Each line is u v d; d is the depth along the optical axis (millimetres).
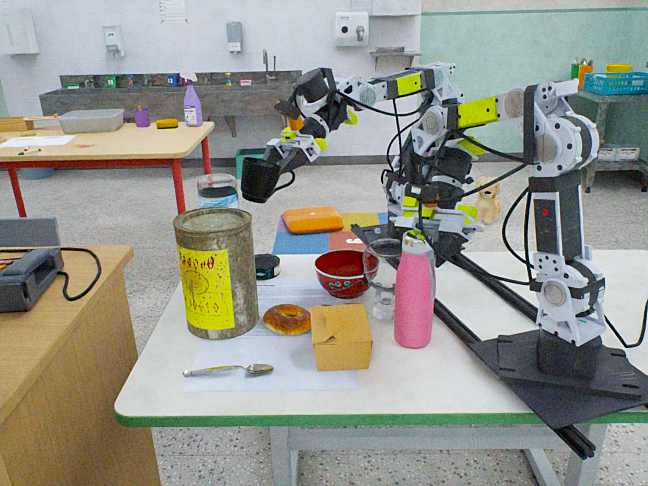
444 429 1276
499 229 3305
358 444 1267
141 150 2346
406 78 1245
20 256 1263
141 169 4760
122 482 1275
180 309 1180
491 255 1400
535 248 3036
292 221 3274
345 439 1262
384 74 4459
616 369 895
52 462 958
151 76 4421
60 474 986
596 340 859
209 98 4117
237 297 1045
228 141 4692
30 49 4285
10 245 1637
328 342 937
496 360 941
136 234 3360
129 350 1331
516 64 4416
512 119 845
